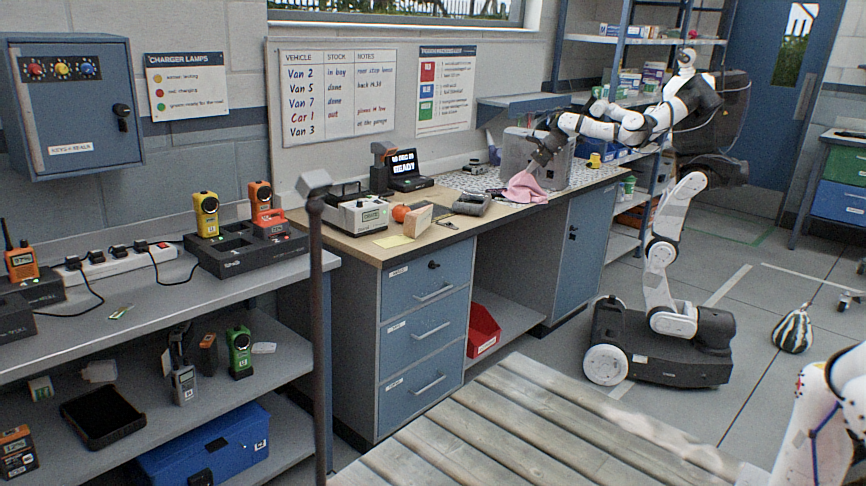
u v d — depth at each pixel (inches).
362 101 90.12
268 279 62.98
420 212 77.08
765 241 183.33
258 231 67.38
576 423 49.01
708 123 91.31
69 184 64.22
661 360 103.17
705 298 142.31
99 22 61.72
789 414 101.10
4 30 55.94
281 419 82.87
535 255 114.46
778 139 196.22
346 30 86.05
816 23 181.29
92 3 60.73
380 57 90.21
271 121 79.39
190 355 73.24
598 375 105.91
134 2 63.68
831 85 177.84
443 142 108.35
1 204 59.96
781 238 186.88
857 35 170.64
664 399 103.02
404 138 100.13
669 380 104.08
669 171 169.11
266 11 75.58
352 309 77.55
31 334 50.03
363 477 42.01
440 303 84.47
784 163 196.82
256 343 75.87
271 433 80.08
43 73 53.83
